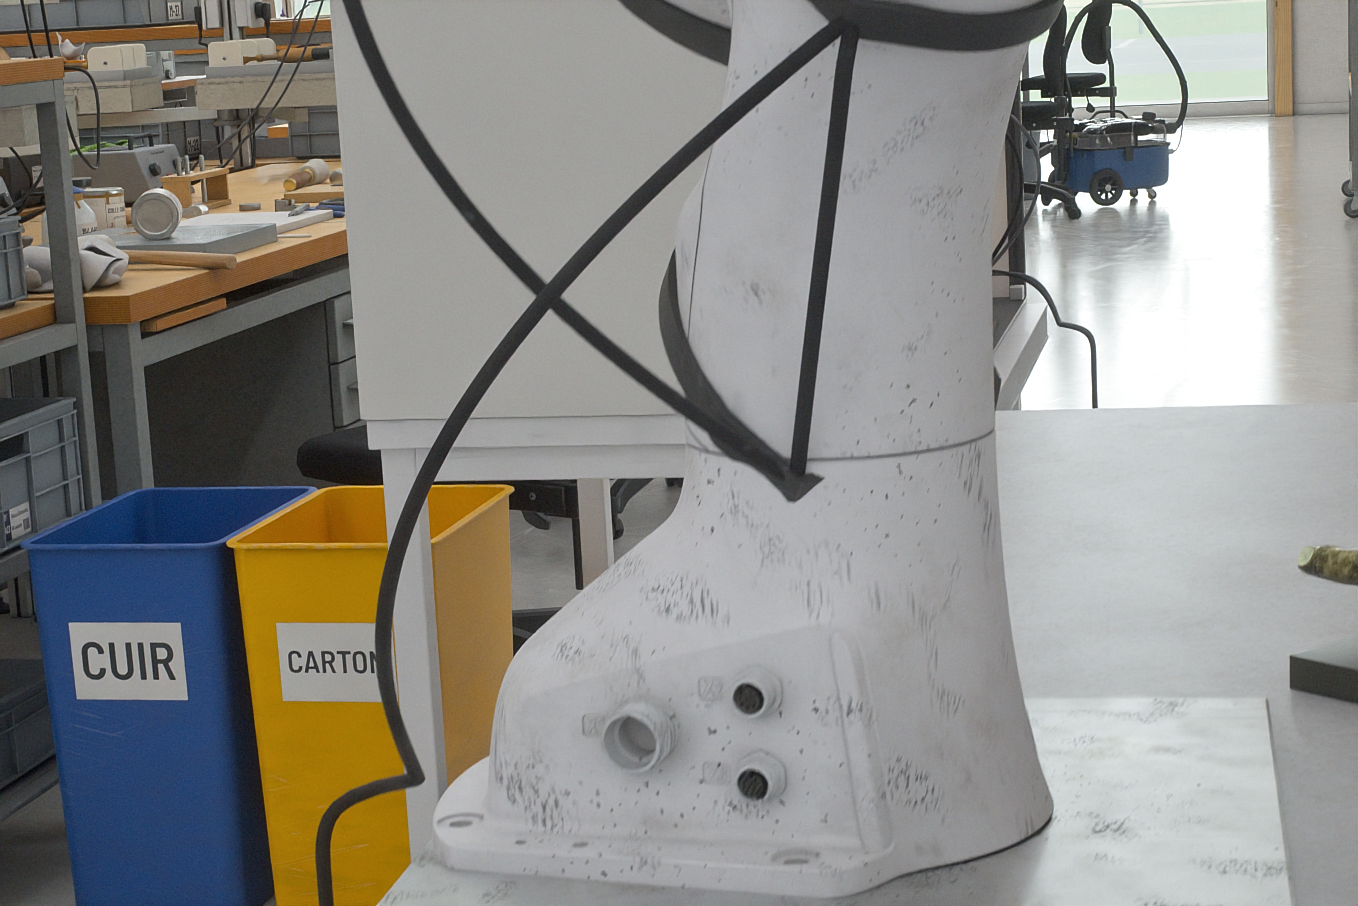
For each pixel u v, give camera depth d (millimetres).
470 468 2815
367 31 880
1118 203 12465
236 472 4691
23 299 3722
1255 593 1362
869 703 914
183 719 3411
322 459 4216
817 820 928
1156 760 1037
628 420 2761
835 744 921
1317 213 11544
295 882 3425
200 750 3415
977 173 914
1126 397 7130
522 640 4262
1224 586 1380
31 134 4239
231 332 4171
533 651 972
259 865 3513
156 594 3383
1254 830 950
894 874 919
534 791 961
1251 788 997
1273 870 909
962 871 924
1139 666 1236
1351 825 1001
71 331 3720
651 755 933
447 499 3653
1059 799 996
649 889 922
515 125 2723
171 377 4686
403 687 2874
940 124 887
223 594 3384
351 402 4670
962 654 939
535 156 2724
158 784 3438
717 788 938
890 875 918
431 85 2732
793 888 907
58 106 3690
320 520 3648
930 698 929
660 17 973
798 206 899
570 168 2720
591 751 951
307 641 3351
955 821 933
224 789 3424
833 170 857
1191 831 953
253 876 3493
